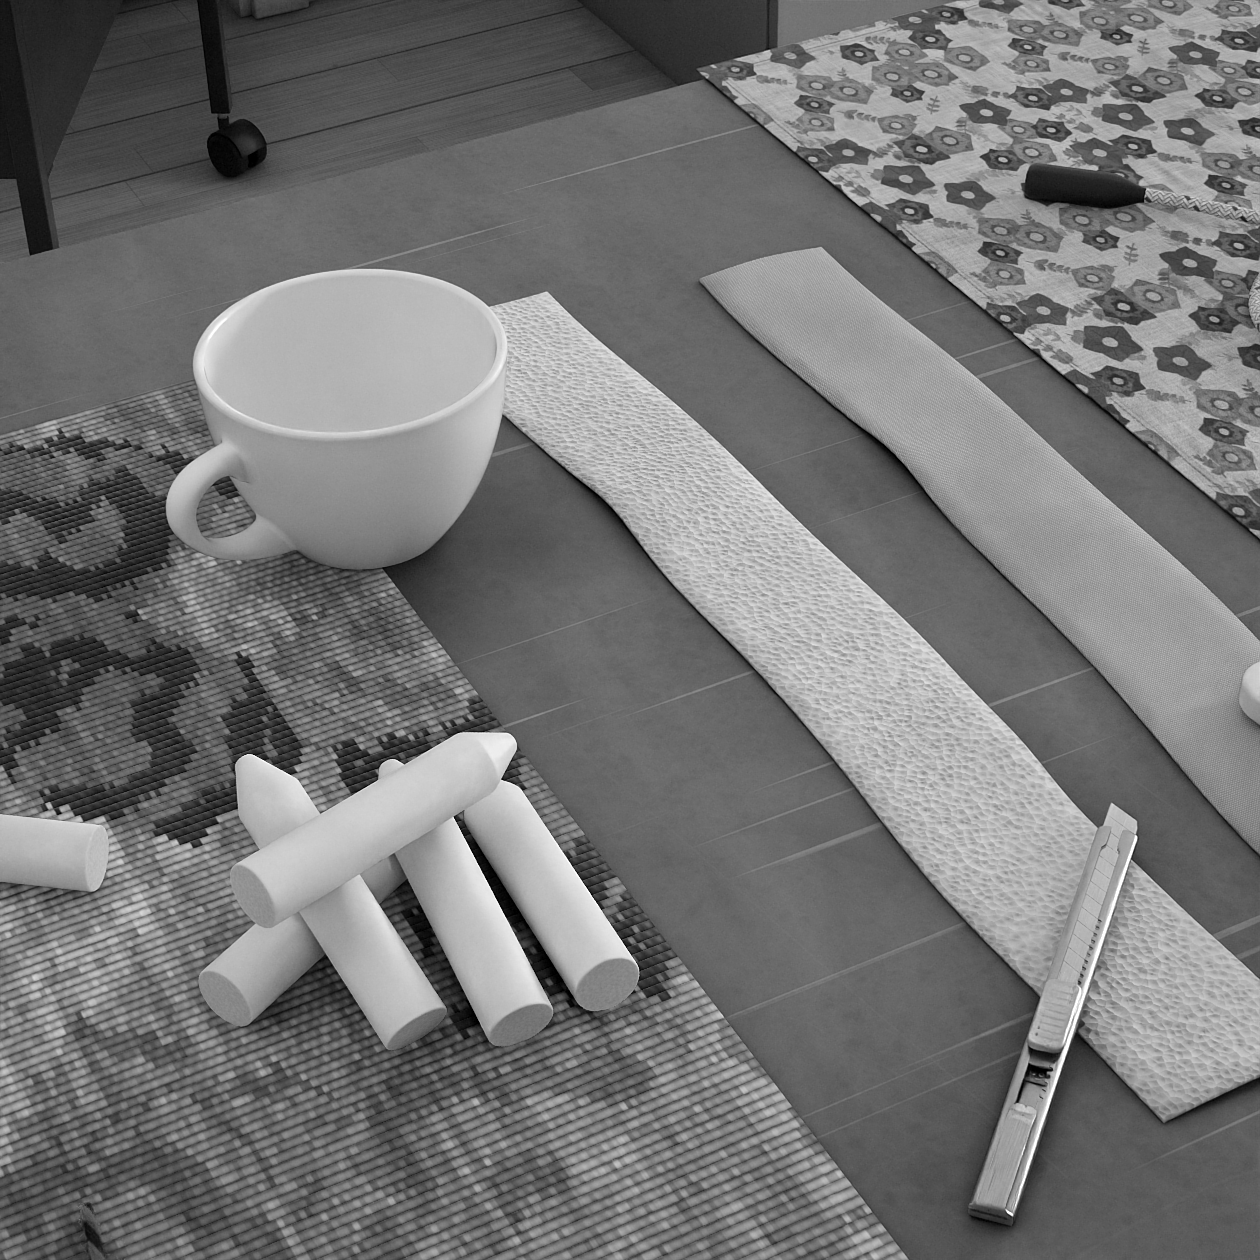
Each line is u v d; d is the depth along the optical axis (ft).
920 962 2.352
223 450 2.658
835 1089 2.240
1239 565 2.783
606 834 2.486
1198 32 3.708
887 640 2.690
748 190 3.404
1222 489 2.879
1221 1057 2.247
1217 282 3.203
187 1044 2.282
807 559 2.796
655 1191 2.149
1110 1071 2.250
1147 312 3.154
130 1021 2.303
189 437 2.985
